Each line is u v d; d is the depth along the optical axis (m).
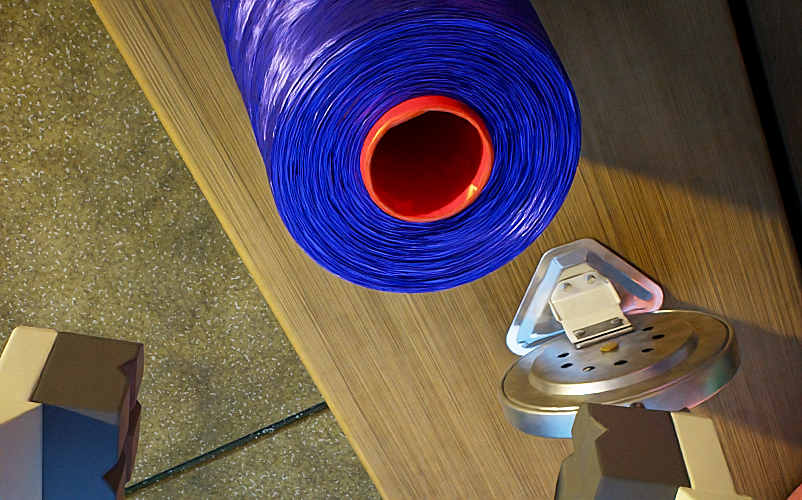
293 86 0.220
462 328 0.389
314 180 0.229
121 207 1.351
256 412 1.521
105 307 1.420
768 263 0.385
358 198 0.233
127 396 0.148
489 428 0.413
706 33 0.341
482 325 0.389
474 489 0.427
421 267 0.242
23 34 1.236
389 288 0.243
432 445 0.415
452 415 0.408
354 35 0.214
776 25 0.341
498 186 0.234
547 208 0.236
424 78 0.221
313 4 0.229
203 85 0.338
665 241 0.377
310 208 0.232
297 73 0.220
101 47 1.249
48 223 1.355
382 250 0.239
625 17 0.337
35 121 1.288
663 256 0.380
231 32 0.269
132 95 1.280
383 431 0.410
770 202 0.373
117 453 0.147
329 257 0.238
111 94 1.278
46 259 1.379
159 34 0.329
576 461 0.156
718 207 0.372
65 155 1.312
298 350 0.390
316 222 0.234
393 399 0.403
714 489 0.143
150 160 1.323
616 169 0.362
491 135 0.228
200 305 1.429
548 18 0.335
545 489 0.430
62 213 1.349
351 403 0.402
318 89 0.219
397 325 0.387
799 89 0.353
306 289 0.377
